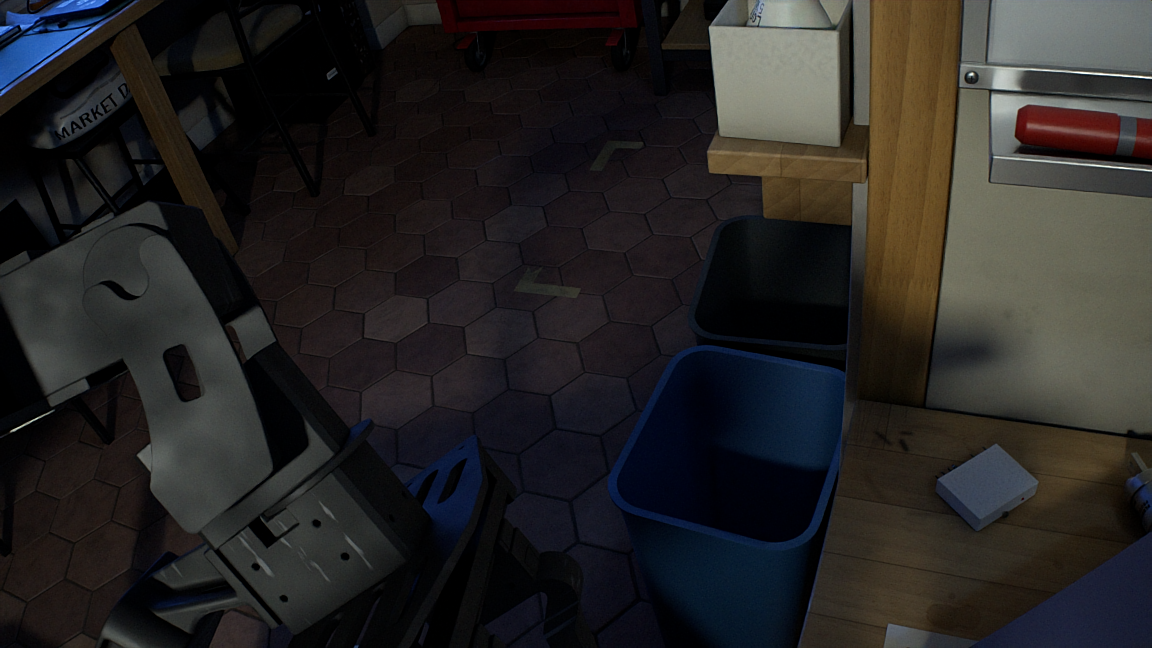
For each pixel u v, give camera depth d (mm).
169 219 223
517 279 2098
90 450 1992
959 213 459
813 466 1239
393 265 2264
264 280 2357
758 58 470
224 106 3182
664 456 1212
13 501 1918
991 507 472
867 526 499
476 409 1807
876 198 477
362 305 2165
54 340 221
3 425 212
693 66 2721
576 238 2167
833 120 471
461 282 2141
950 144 436
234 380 219
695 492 1349
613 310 1935
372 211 2492
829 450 1198
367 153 2770
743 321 1525
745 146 502
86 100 2262
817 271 1415
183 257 217
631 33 3011
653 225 2135
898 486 514
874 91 437
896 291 511
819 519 963
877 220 486
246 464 221
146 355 217
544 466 1650
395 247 2324
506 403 1798
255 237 2542
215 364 218
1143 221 409
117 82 2343
